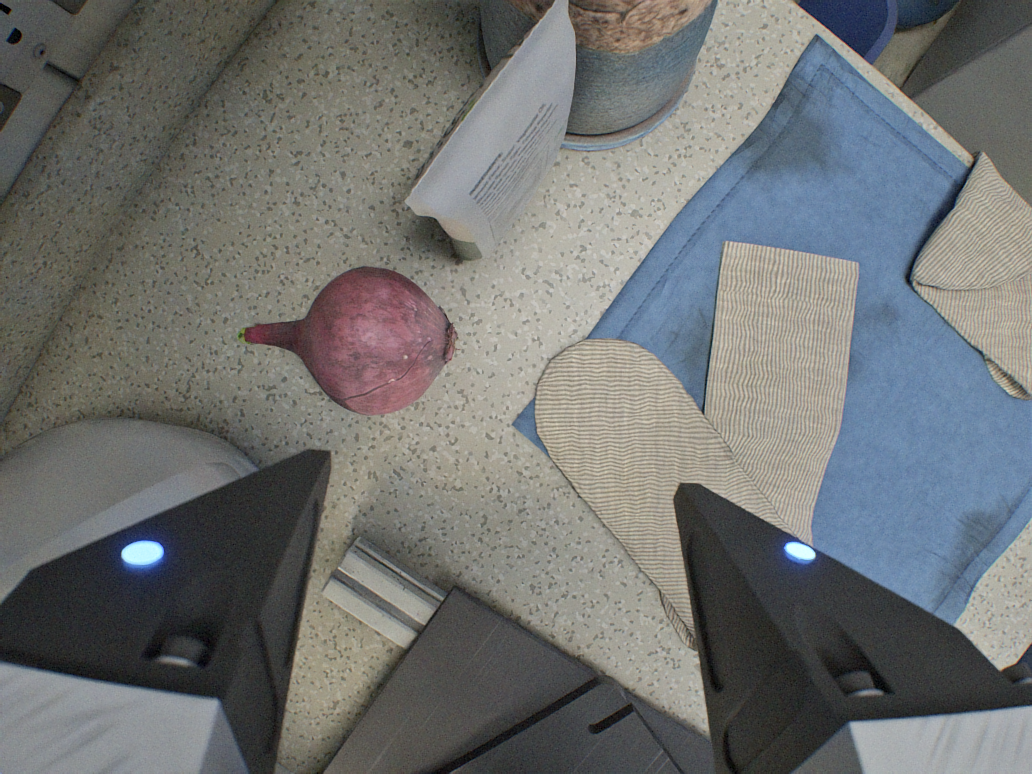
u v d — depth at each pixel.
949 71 0.968
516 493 0.377
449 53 0.358
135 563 0.082
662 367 0.365
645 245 0.364
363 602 0.353
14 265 0.307
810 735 0.075
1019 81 0.846
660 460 0.367
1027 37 0.766
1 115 0.210
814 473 0.368
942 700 0.075
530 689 0.349
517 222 0.365
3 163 0.278
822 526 0.374
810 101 0.353
